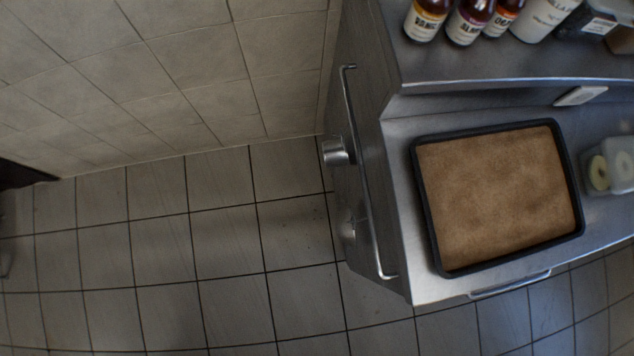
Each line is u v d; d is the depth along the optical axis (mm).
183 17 591
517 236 472
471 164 494
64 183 1393
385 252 608
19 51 520
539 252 480
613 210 496
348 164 801
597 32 371
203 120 1117
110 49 628
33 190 1385
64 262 1325
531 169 493
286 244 1364
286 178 1415
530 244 470
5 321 1251
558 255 480
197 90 899
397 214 491
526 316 1313
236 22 643
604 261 1362
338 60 771
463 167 493
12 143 913
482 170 492
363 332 1302
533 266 476
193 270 1337
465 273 447
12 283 1291
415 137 512
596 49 414
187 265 1340
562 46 410
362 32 509
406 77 389
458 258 467
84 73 681
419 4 336
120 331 1277
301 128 1358
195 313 1304
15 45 498
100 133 1033
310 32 721
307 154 1435
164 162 1419
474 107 510
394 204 497
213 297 1318
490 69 396
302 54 811
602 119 531
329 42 773
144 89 828
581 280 1343
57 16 475
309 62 855
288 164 1426
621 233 487
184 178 1408
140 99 878
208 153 1430
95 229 1358
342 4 635
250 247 1360
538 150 499
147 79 784
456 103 483
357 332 1301
